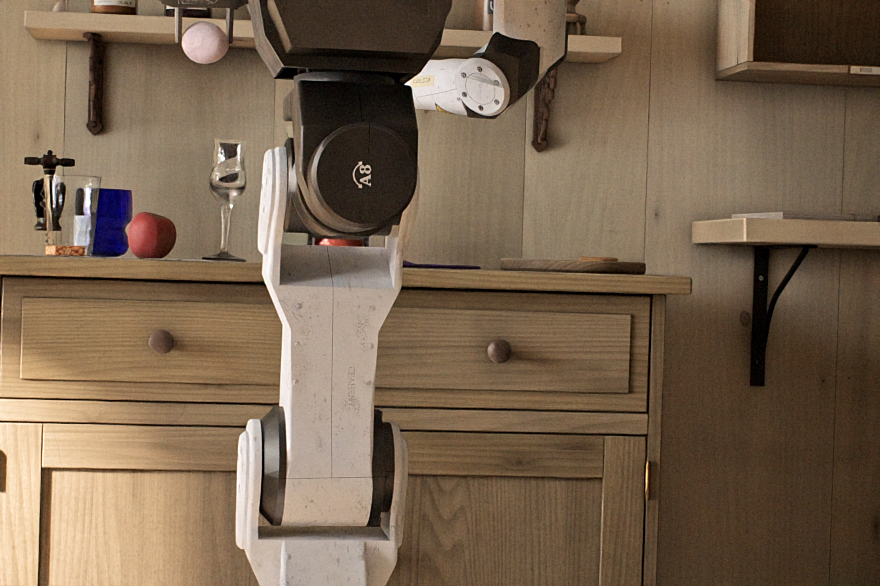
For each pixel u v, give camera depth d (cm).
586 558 276.2
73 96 313.6
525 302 273.9
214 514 270.1
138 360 267.5
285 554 233.2
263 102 317.1
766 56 325.5
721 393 326.6
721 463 326.8
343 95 216.3
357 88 217.5
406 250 232.8
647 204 324.6
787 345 327.8
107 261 264.3
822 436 328.7
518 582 275.2
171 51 315.3
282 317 234.9
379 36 214.7
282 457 230.4
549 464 274.7
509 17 239.6
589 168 323.4
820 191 327.9
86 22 297.4
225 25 299.8
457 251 321.2
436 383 272.2
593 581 276.4
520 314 273.4
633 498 276.1
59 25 296.9
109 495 268.5
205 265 265.8
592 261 280.9
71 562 268.0
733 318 326.6
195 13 301.6
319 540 234.7
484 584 274.6
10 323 265.8
